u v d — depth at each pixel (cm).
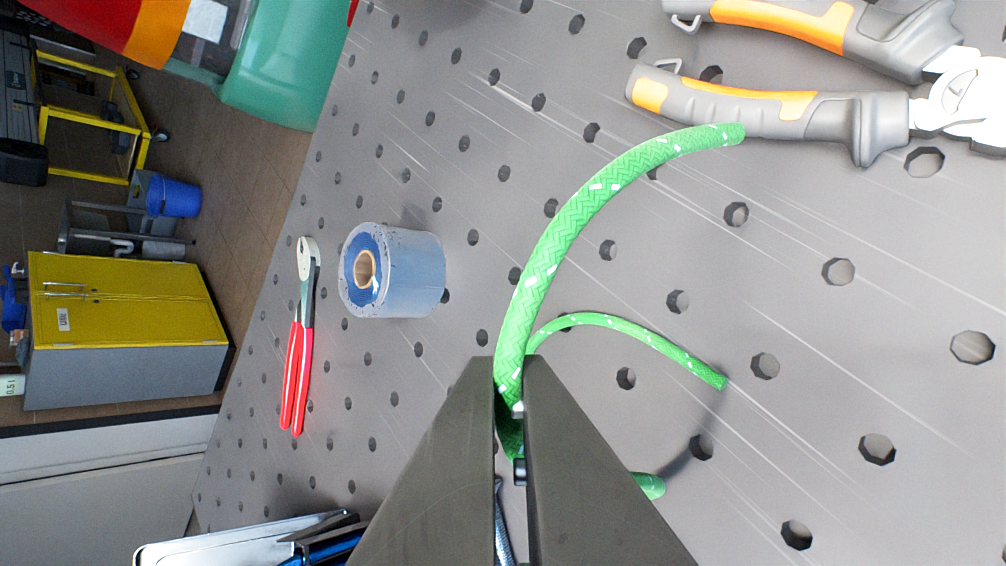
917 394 20.2
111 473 253.9
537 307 11.5
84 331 231.9
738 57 25.6
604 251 30.8
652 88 25.5
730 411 24.8
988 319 18.9
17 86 363.7
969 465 19.0
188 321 267.4
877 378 21.0
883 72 20.7
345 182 50.6
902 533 20.2
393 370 43.3
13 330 227.2
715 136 14.4
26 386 222.0
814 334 22.7
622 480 8.9
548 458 9.5
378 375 44.8
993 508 18.5
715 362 25.5
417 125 43.2
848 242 22.0
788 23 22.1
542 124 34.0
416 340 41.5
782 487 23.1
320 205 53.7
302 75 124.5
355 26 51.2
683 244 26.9
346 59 52.0
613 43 30.6
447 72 41.0
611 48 30.7
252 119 280.1
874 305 21.3
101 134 472.1
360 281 38.9
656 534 7.9
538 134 34.2
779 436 23.3
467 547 7.7
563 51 33.2
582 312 30.9
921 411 20.0
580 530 8.0
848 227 22.0
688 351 26.4
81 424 236.8
